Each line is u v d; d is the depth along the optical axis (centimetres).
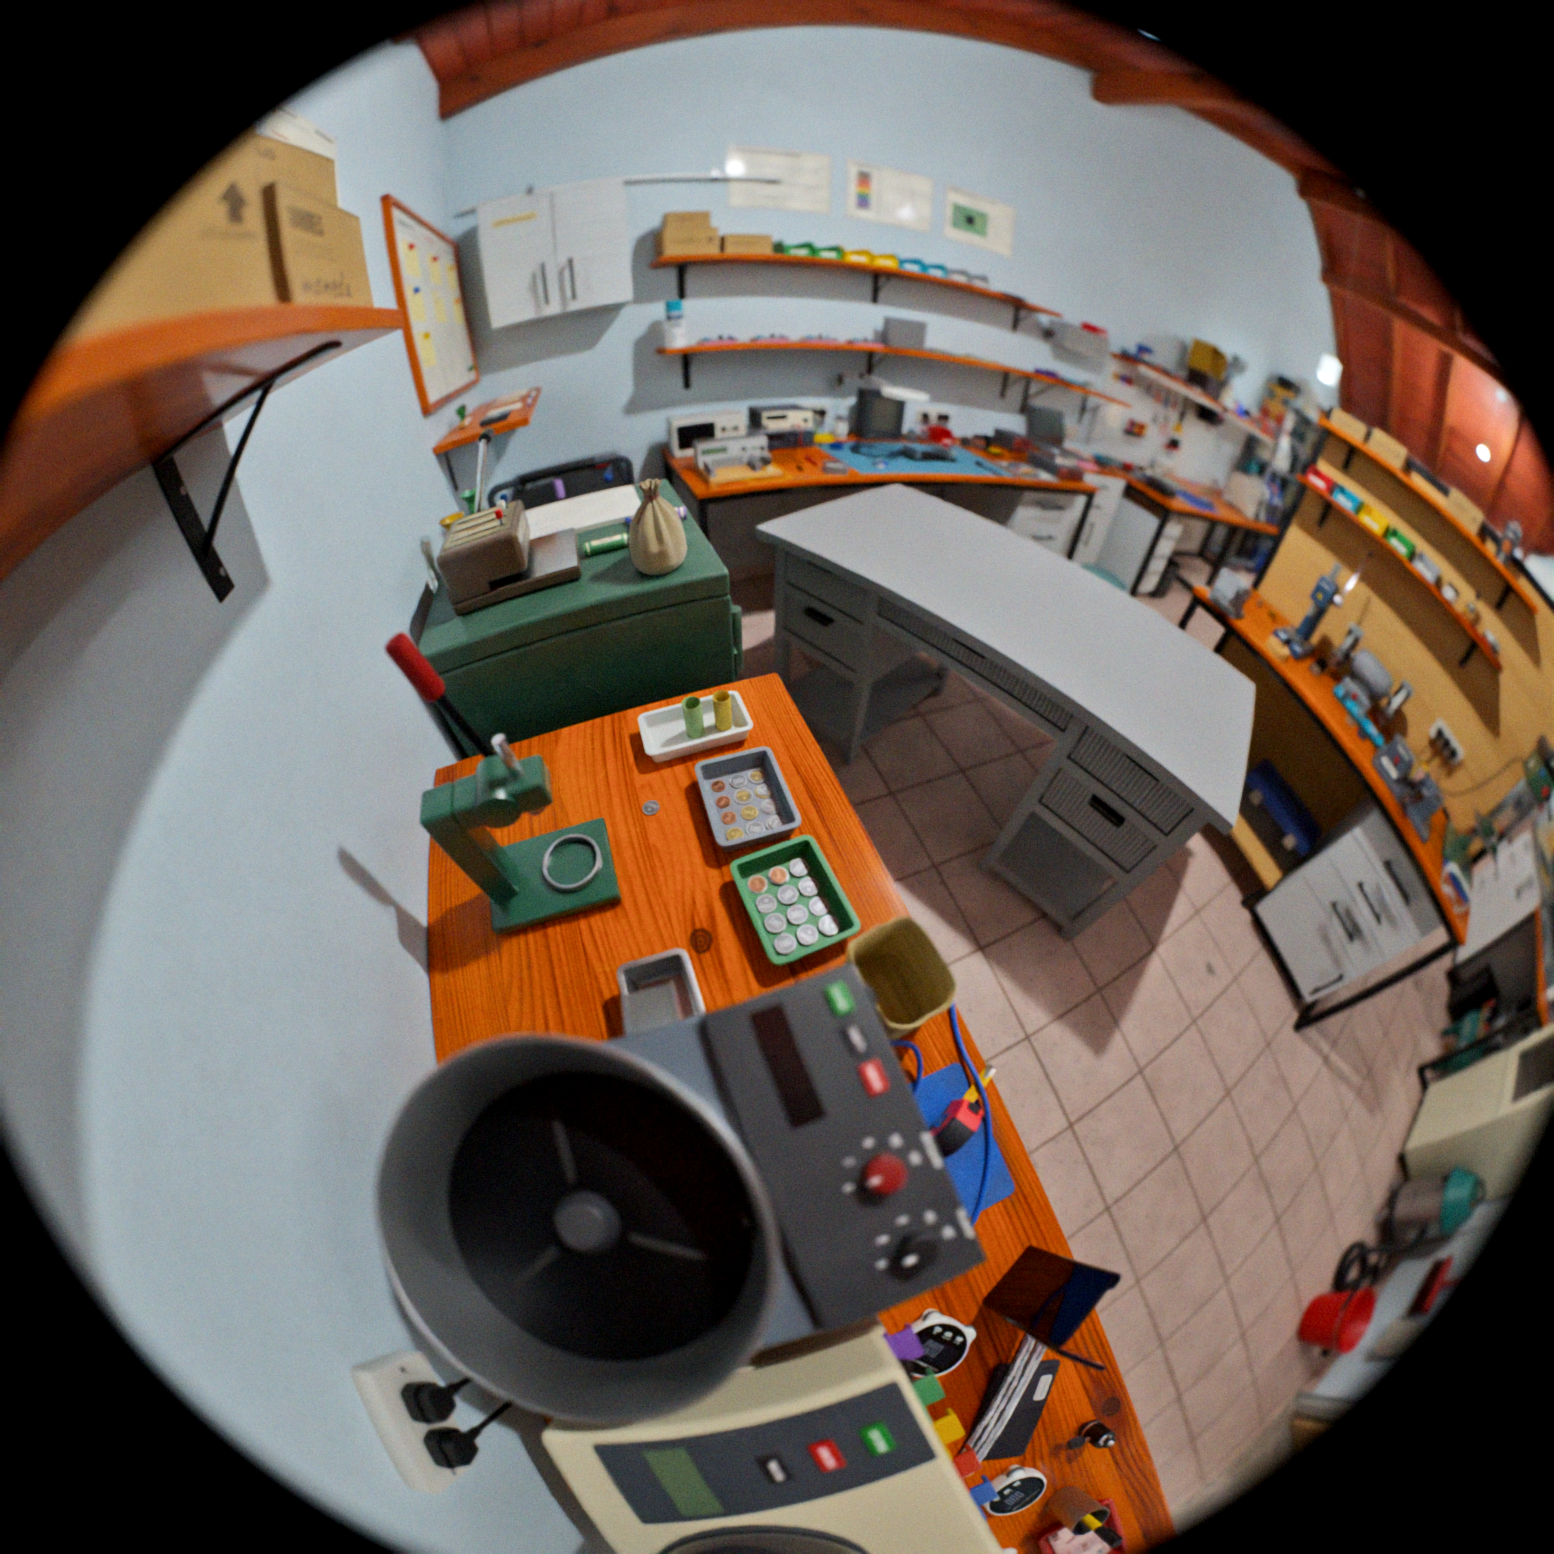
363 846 45.5
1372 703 86.2
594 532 87.8
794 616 150.7
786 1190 24.9
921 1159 25.8
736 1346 15.3
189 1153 10.1
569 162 67.6
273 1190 15.1
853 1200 24.3
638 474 188.1
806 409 164.3
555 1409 10.8
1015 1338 26.6
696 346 133.5
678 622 80.1
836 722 174.2
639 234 102.6
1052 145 68.7
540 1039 24.3
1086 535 237.6
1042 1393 20.7
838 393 182.9
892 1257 21.8
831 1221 23.5
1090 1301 19.7
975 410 203.2
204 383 7.4
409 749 63.3
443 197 57.5
